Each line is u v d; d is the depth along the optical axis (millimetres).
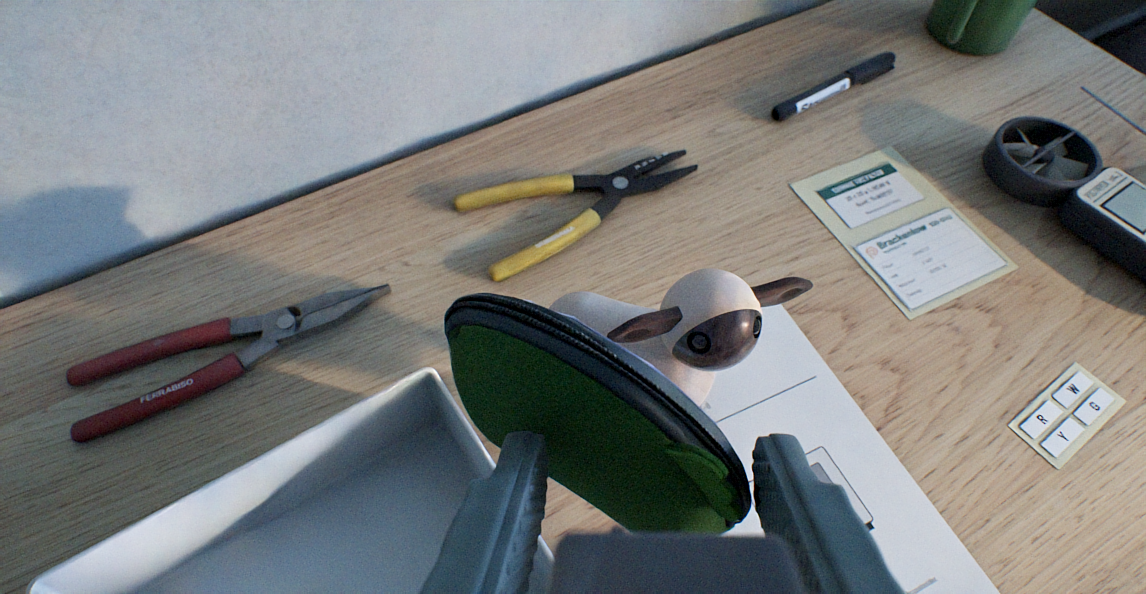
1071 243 505
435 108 554
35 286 486
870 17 666
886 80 611
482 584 139
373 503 388
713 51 632
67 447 408
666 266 489
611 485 217
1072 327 462
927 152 559
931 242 502
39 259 473
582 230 496
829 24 658
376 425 381
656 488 206
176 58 426
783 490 172
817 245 502
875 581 135
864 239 504
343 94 503
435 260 491
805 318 465
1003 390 435
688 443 189
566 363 192
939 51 636
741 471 203
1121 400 431
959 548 376
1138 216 481
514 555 157
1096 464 407
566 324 192
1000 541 381
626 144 560
